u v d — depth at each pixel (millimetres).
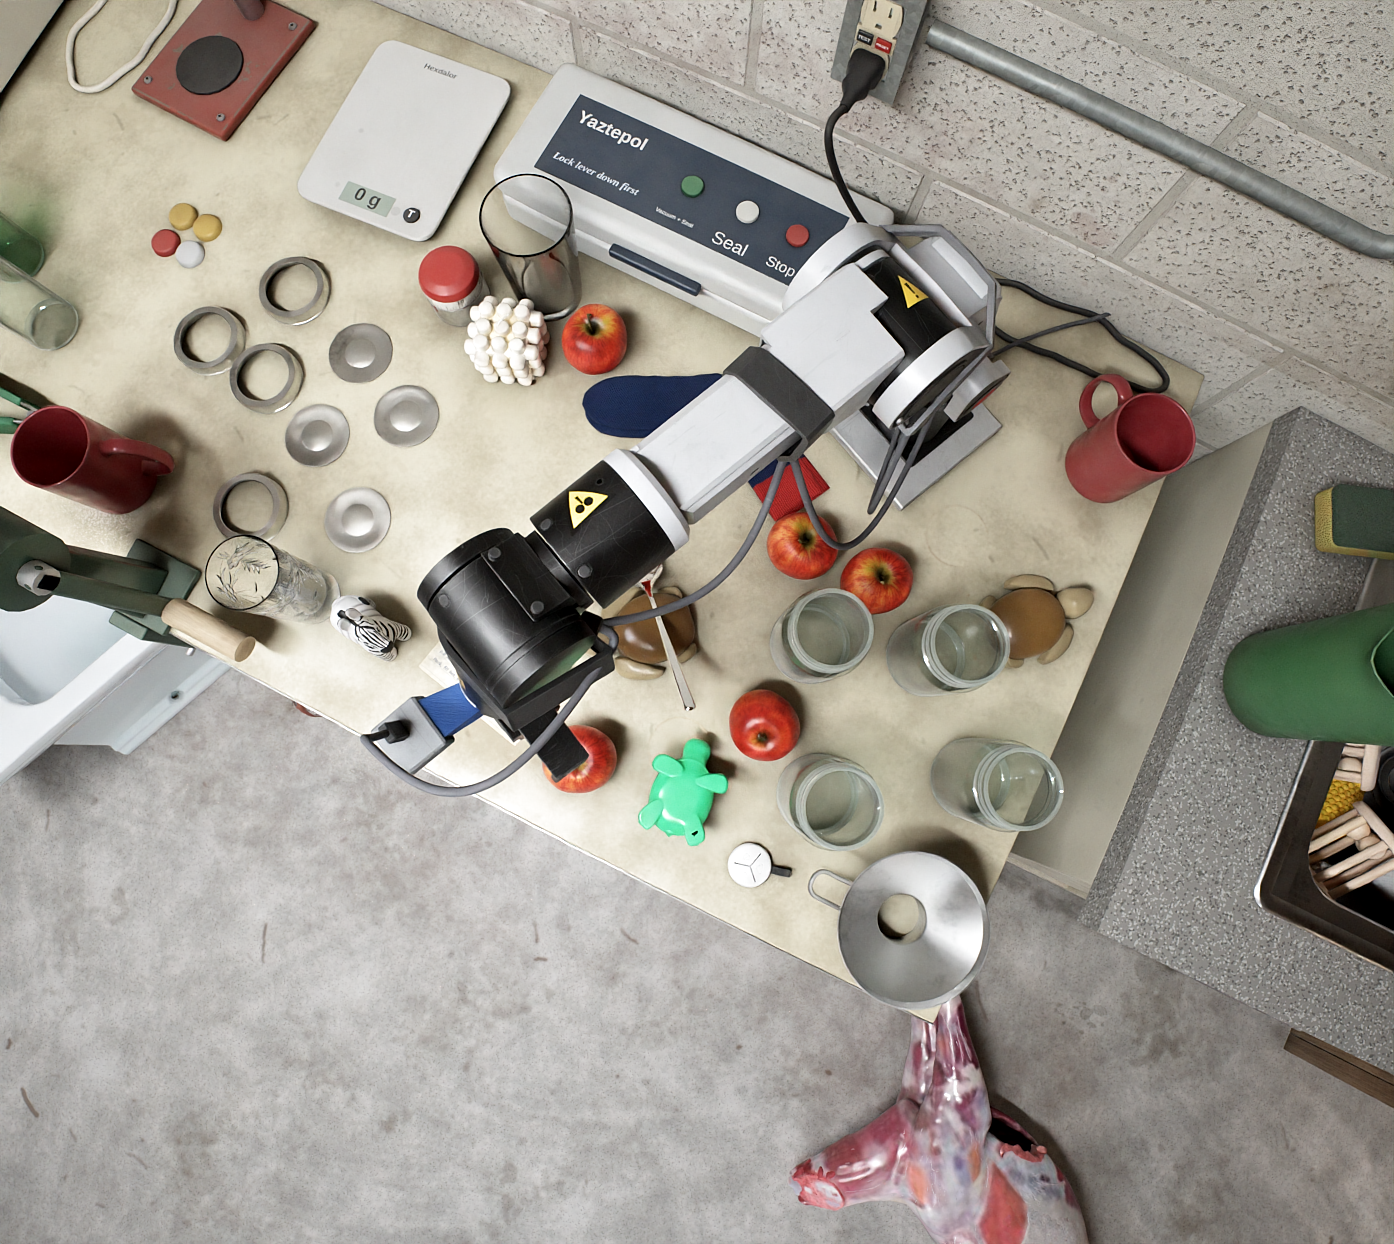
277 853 1575
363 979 1546
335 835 1581
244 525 766
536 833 1588
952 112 661
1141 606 920
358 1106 1514
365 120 805
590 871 1580
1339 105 500
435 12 831
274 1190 1490
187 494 769
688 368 792
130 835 1574
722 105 778
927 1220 1341
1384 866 761
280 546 763
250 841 1577
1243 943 708
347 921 1560
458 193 814
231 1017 1532
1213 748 730
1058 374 797
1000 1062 1542
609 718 747
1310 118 518
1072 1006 1557
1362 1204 1510
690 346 795
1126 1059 1545
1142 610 913
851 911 682
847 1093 1531
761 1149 1515
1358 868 796
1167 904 711
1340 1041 697
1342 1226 1504
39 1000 1529
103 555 674
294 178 815
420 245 806
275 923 1557
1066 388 795
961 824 738
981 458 784
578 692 379
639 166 724
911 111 680
